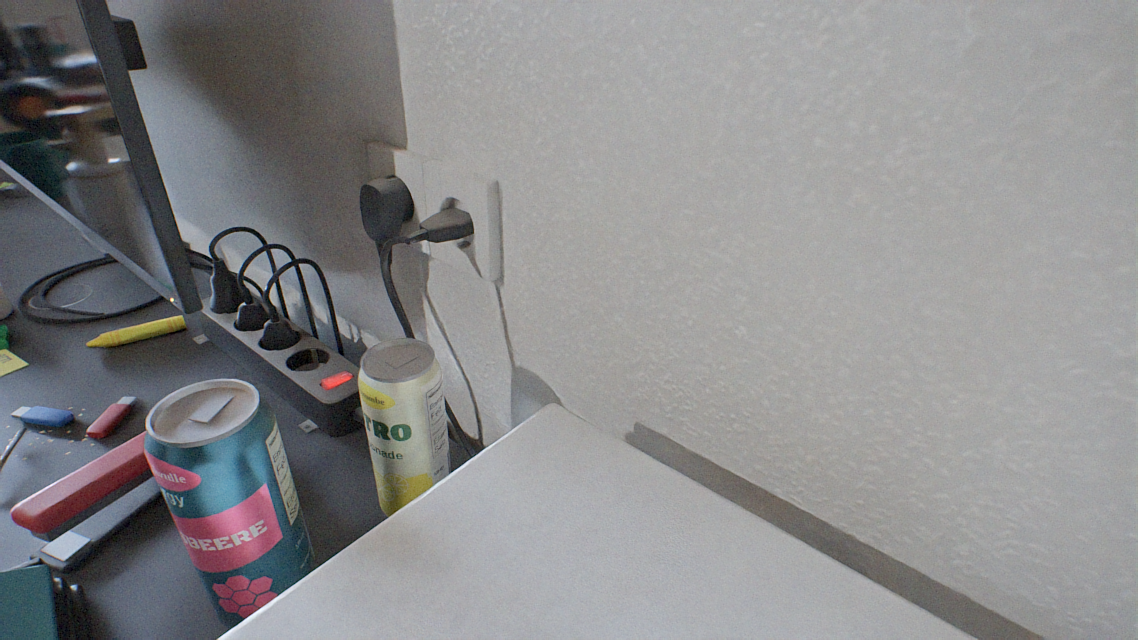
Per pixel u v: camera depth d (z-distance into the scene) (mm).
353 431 576
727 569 296
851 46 268
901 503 338
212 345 685
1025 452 287
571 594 281
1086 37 221
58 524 425
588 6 342
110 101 386
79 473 454
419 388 418
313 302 722
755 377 367
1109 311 247
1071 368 263
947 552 332
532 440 367
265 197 695
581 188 396
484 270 474
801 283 325
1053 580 302
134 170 409
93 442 550
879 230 290
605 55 347
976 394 291
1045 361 268
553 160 402
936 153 264
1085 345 256
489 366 541
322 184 603
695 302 374
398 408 417
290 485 382
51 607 371
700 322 377
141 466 477
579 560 297
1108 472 269
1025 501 296
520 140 413
